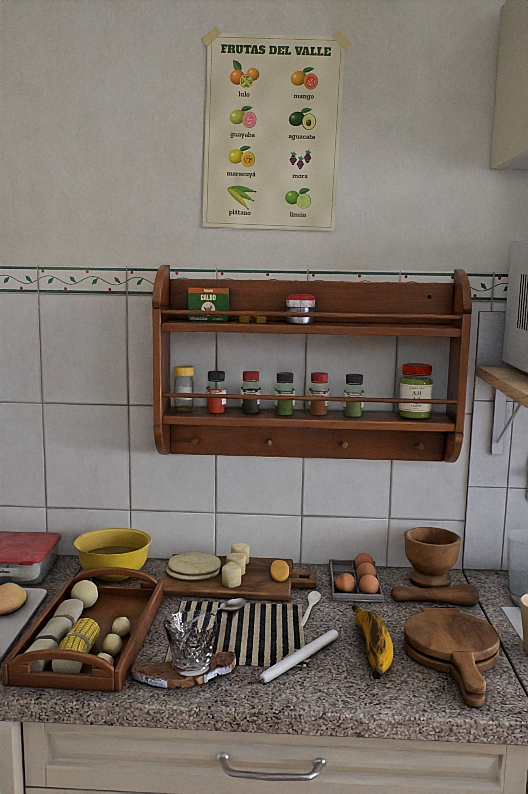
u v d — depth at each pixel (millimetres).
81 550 1647
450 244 1669
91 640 1348
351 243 1681
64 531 1832
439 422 1621
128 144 1670
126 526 1821
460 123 1624
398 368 1719
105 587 1600
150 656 1370
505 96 1515
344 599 1606
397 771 1259
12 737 1244
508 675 1324
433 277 1679
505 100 1515
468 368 1711
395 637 1454
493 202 1649
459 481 1757
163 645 1410
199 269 1705
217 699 1238
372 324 1650
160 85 1645
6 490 1822
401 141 1637
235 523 1805
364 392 1733
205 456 1780
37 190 1698
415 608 1579
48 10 1631
